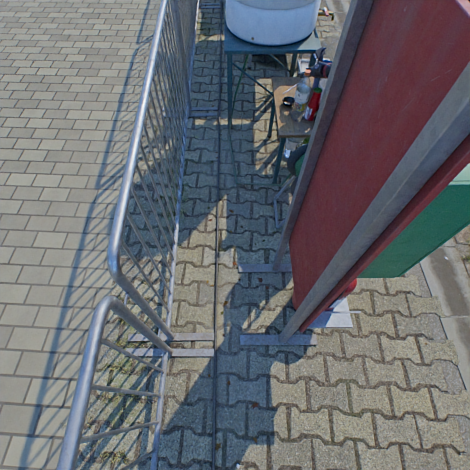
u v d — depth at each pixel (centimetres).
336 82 85.1
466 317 188.9
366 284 199.8
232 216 228.3
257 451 154.4
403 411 162.9
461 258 209.6
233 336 183.5
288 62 331.5
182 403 165.8
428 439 156.5
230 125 269.0
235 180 243.9
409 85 54.8
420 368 173.6
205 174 250.1
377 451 154.1
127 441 157.0
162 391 155.2
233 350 179.4
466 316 189.2
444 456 153.1
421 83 51.4
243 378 172.0
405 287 198.5
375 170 67.7
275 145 266.3
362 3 68.3
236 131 276.1
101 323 80.4
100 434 81.9
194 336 182.8
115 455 154.2
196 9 358.7
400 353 177.8
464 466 150.7
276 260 190.2
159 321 145.4
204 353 177.8
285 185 220.1
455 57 43.6
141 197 238.4
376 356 177.1
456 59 43.4
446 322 187.0
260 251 212.9
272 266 205.0
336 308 139.6
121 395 168.0
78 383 72.6
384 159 63.8
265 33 207.7
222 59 335.5
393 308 191.5
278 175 248.8
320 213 108.9
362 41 73.8
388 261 75.3
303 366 174.6
